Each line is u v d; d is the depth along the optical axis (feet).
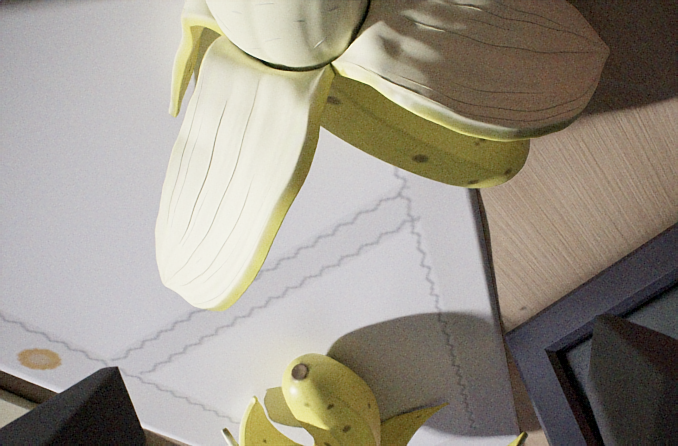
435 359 1.229
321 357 1.096
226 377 1.186
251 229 0.578
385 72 0.546
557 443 1.073
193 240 0.647
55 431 0.184
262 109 0.568
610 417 0.223
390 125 0.659
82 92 0.735
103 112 0.757
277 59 0.546
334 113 0.640
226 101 0.576
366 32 0.548
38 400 1.170
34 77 0.716
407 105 0.547
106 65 0.715
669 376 0.177
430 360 1.229
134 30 0.690
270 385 1.226
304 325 1.098
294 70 0.578
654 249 1.018
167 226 0.661
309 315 1.080
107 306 1.005
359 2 0.537
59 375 1.118
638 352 0.194
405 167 0.730
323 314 1.084
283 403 1.280
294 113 0.557
